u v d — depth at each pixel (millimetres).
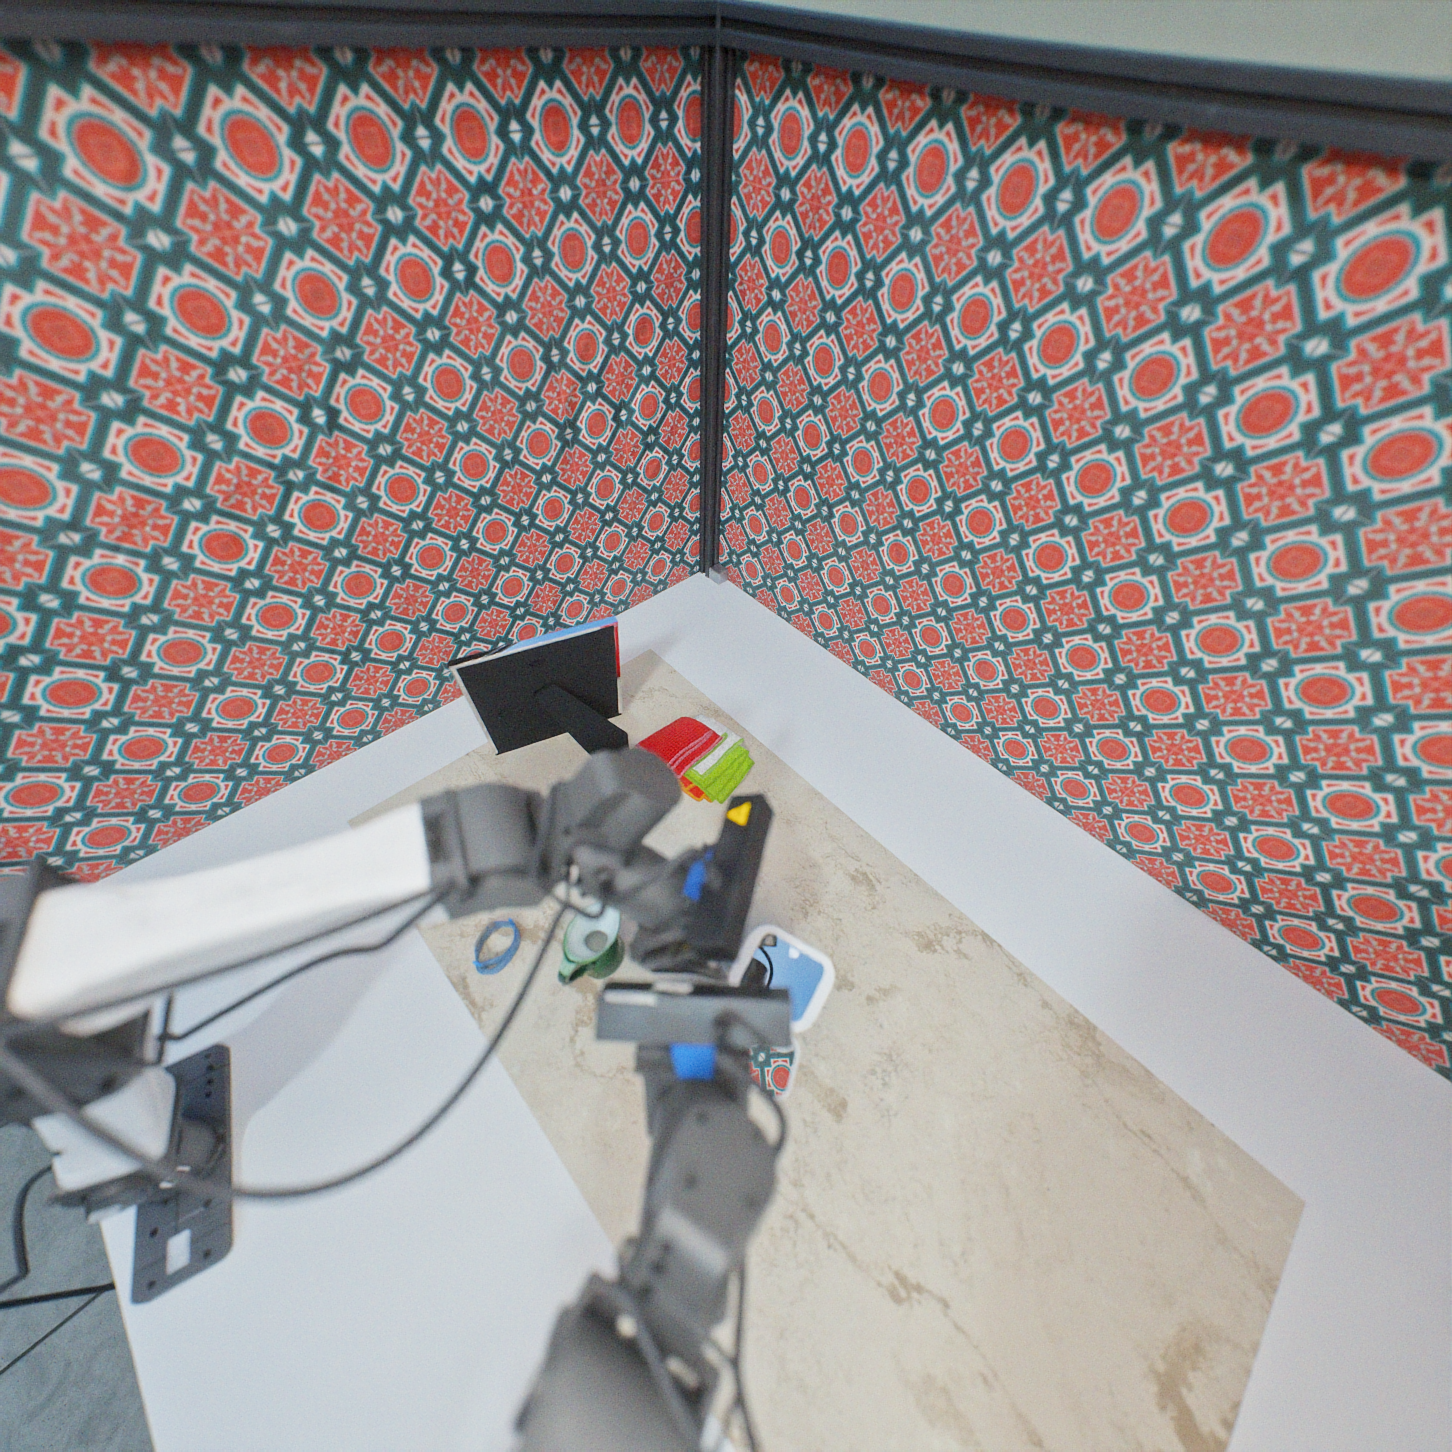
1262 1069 703
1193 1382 545
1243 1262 596
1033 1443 517
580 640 755
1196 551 605
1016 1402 531
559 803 413
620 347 819
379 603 800
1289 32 549
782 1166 620
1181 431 566
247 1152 613
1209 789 722
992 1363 544
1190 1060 704
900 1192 612
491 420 758
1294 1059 712
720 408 968
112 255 490
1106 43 625
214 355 559
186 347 544
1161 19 594
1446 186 408
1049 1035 710
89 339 506
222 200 510
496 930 750
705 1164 297
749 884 408
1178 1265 591
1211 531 588
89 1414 1112
